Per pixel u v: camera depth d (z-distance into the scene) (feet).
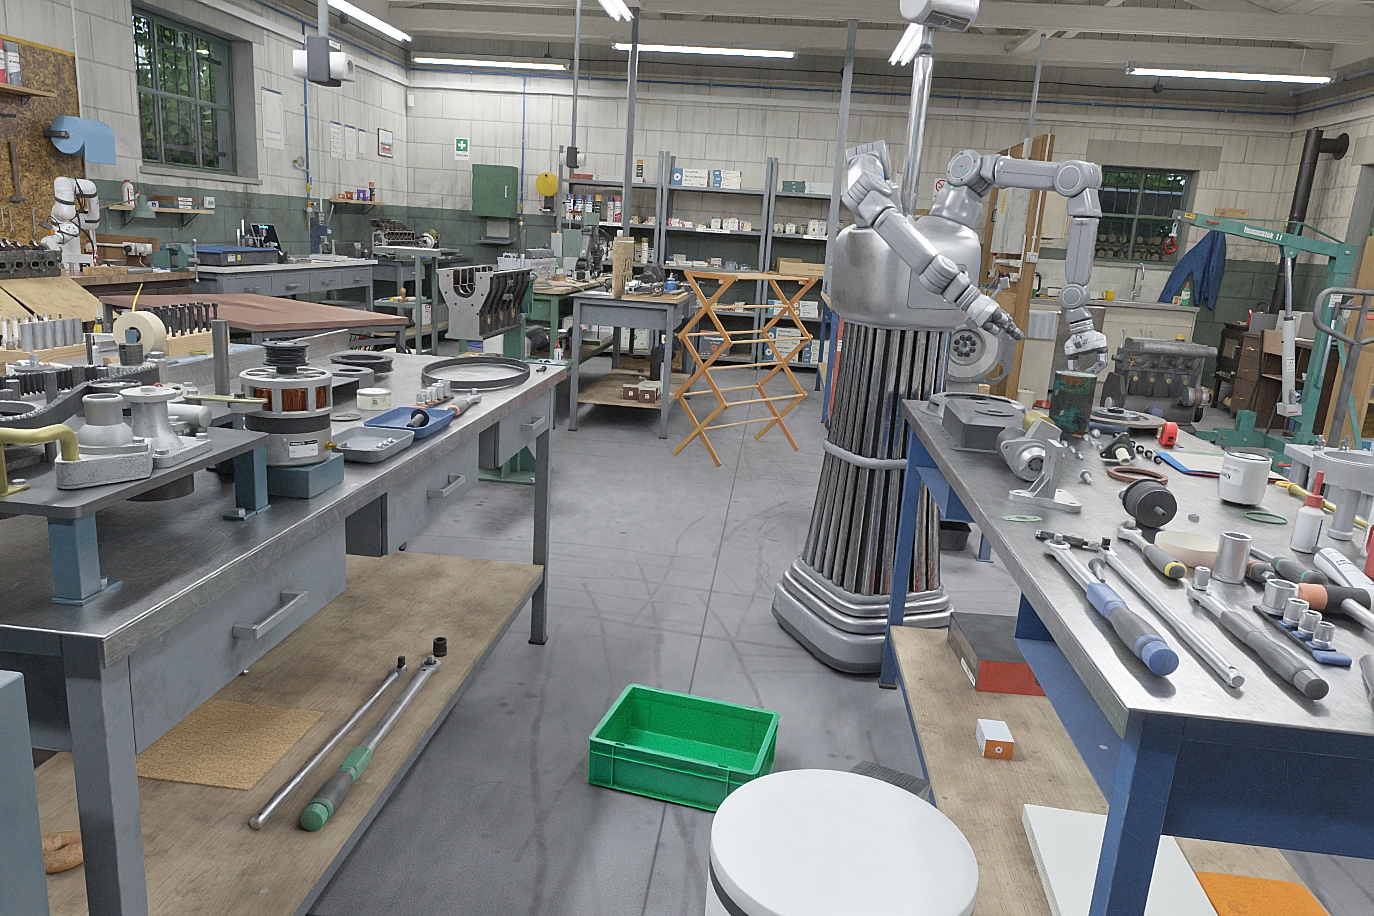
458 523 13.172
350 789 5.524
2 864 2.715
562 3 25.169
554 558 12.039
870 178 7.600
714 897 3.472
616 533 13.186
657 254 29.872
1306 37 23.519
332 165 26.607
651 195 31.138
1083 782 6.468
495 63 29.431
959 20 8.588
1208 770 3.220
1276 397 25.355
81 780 3.163
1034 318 26.505
